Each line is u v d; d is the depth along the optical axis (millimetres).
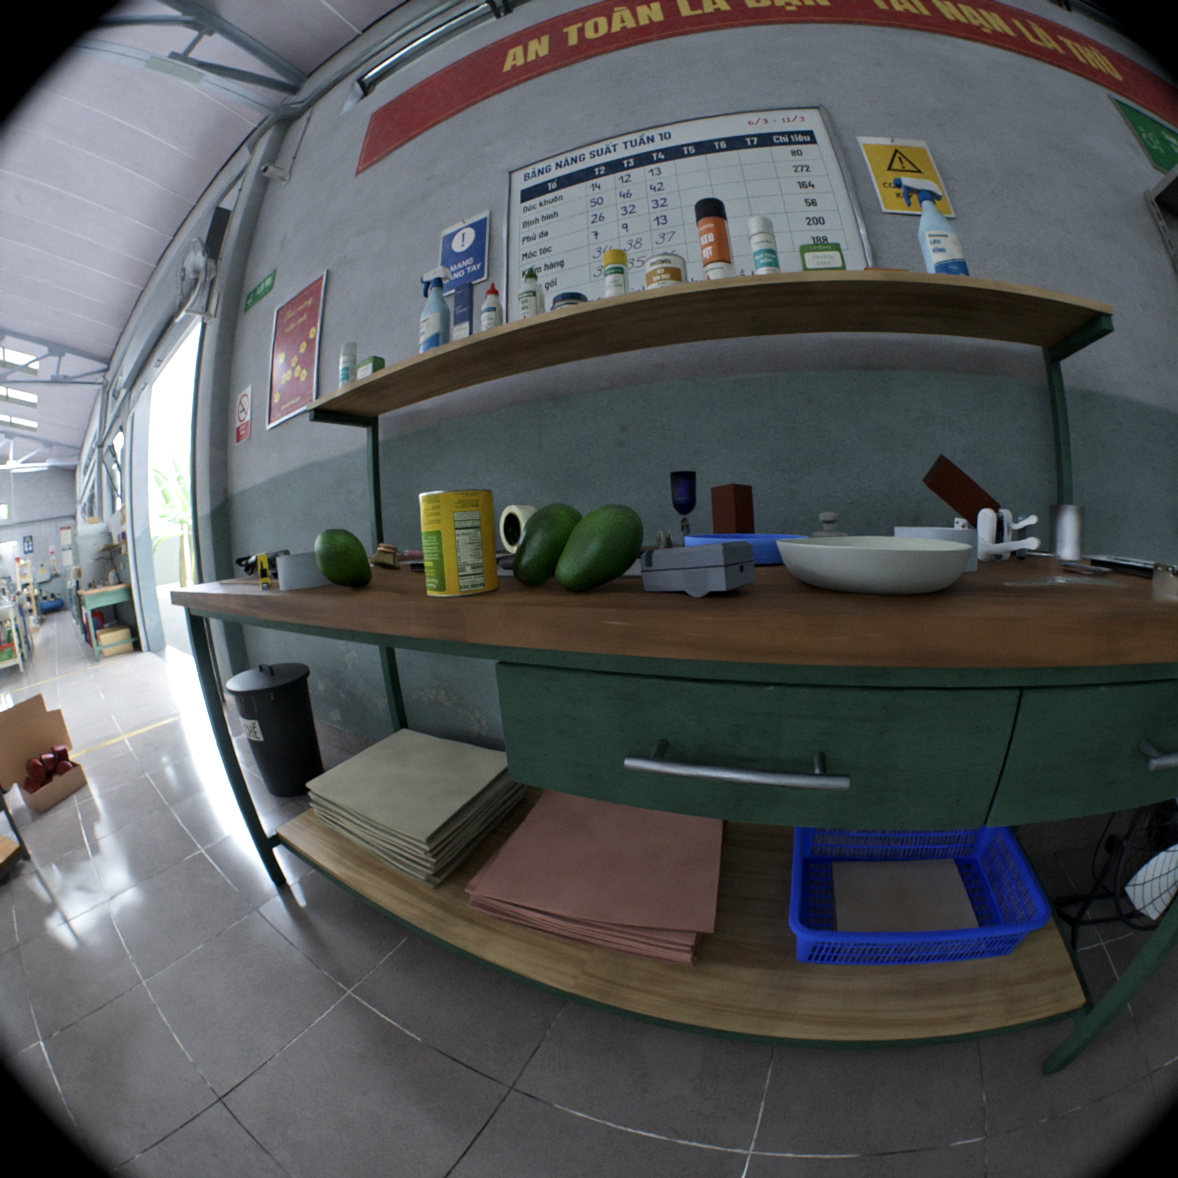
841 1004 468
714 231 665
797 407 891
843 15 470
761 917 703
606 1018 636
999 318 542
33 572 6449
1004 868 570
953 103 485
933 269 530
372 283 1277
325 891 921
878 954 514
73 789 925
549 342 869
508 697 415
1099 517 634
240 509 1826
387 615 420
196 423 1907
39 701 918
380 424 1341
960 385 736
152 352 2351
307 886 923
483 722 1371
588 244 978
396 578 625
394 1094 408
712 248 674
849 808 311
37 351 2514
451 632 390
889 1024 399
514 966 620
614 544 390
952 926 536
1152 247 328
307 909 839
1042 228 520
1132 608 198
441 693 1420
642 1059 536
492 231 1075
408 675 1469
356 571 504
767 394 910
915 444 806
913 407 791
